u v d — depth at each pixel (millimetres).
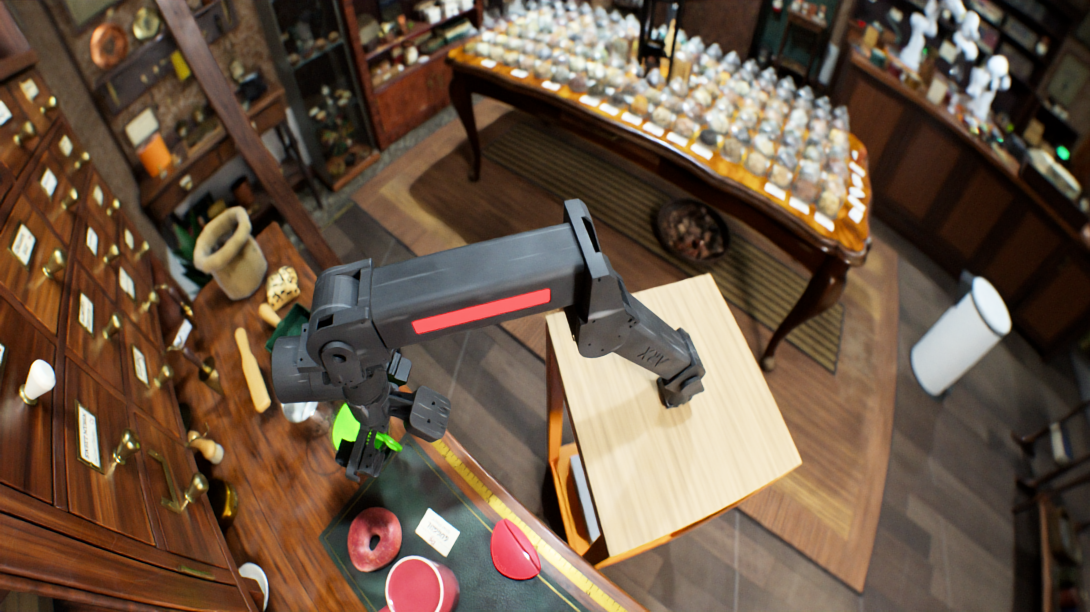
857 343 1708
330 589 459
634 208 2259
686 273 1976
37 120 240
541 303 330
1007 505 1042
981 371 1529
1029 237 1345
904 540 1118
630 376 678
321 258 1140
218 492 491
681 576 1195
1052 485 998
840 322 1783
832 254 1064
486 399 1608
